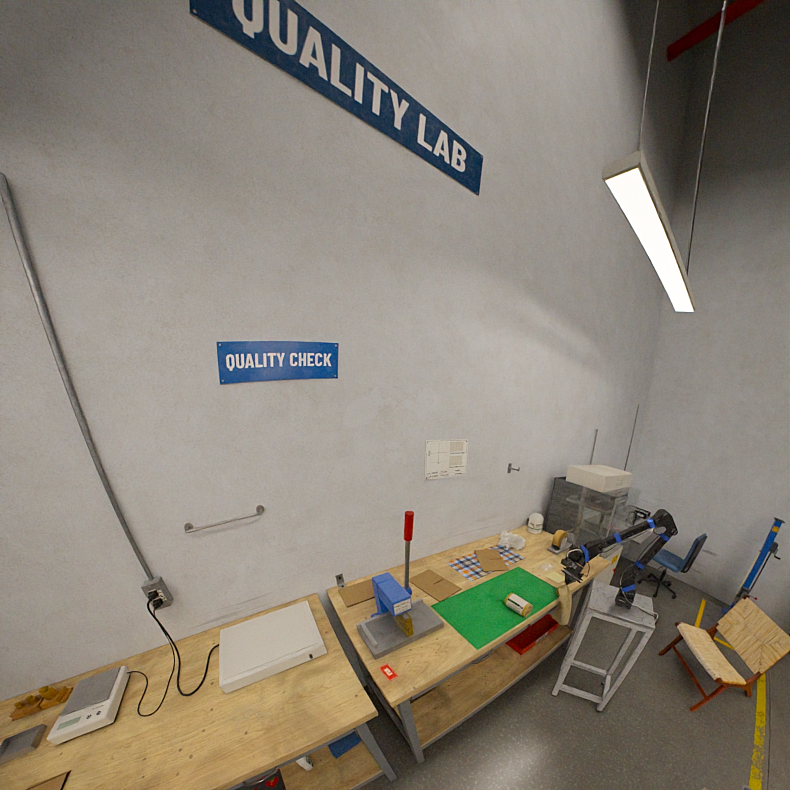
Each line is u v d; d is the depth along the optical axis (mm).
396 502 1328
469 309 1078
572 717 1624
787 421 1899
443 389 1220
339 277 663
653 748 1379
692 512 3074
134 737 391
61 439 307
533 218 963
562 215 1045
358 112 343
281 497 918
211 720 535
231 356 570
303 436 885
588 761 1336
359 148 417
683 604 2893
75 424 322
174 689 564
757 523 2463
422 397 1167
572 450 2250
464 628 1116
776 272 1380
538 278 1214
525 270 1134
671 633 2423
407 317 921
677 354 2542
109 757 321
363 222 587
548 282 1272
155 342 395
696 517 3049
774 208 1103
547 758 1360
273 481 870
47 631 360
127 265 263
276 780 832
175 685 577
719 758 1237
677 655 1990
